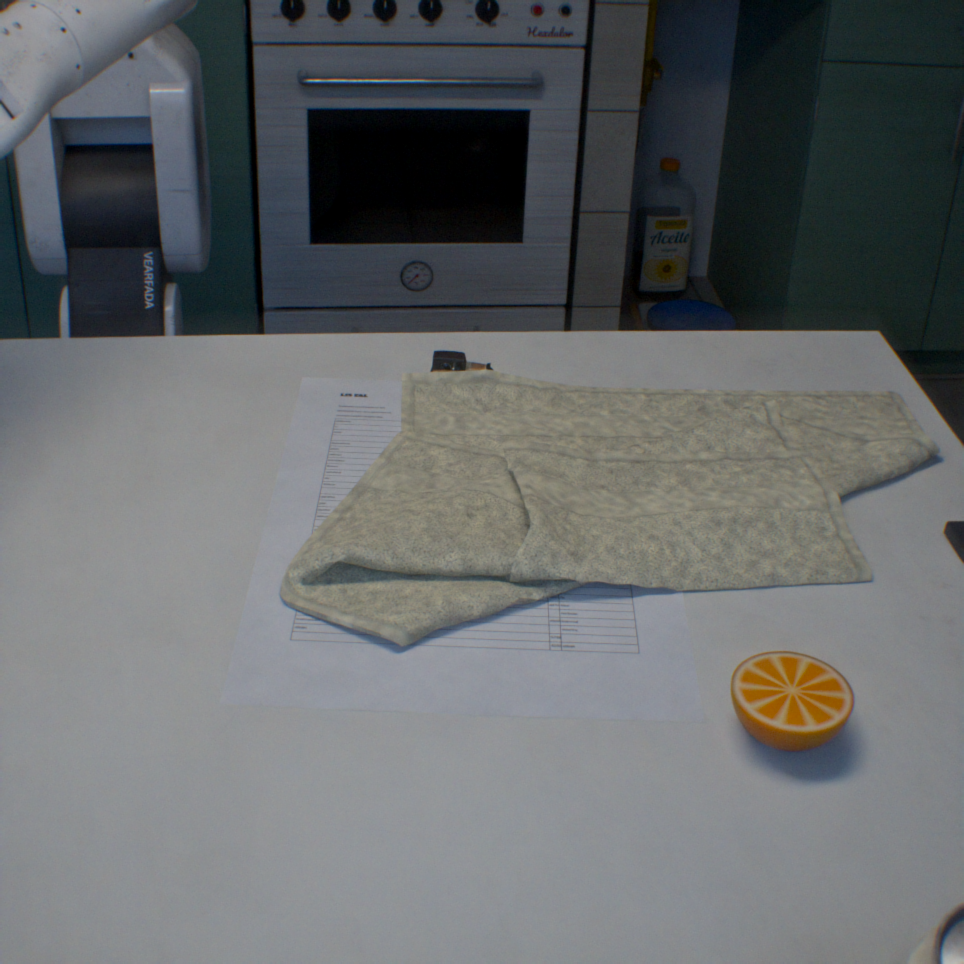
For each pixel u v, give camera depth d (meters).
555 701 0.857
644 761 0.816
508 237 2.684
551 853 0.752
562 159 2.574
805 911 0.723
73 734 0.813
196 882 0.723
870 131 2.622
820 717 0.800
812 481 1.050
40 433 1.100
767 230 2.907
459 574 0.939
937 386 2.967
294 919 0.706
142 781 0.784
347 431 1.121
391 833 0.760
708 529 0.990
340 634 0.904
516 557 0.936
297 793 0.782
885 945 0.704
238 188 2.556
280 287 2.654
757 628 0.927
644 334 1.293
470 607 0.912
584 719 0.845
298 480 1.057
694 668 0.889
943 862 0.754
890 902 0.729
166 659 0.875
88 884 0.717
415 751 0.815
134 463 1.068
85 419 1.121
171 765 0.796
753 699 0.812
